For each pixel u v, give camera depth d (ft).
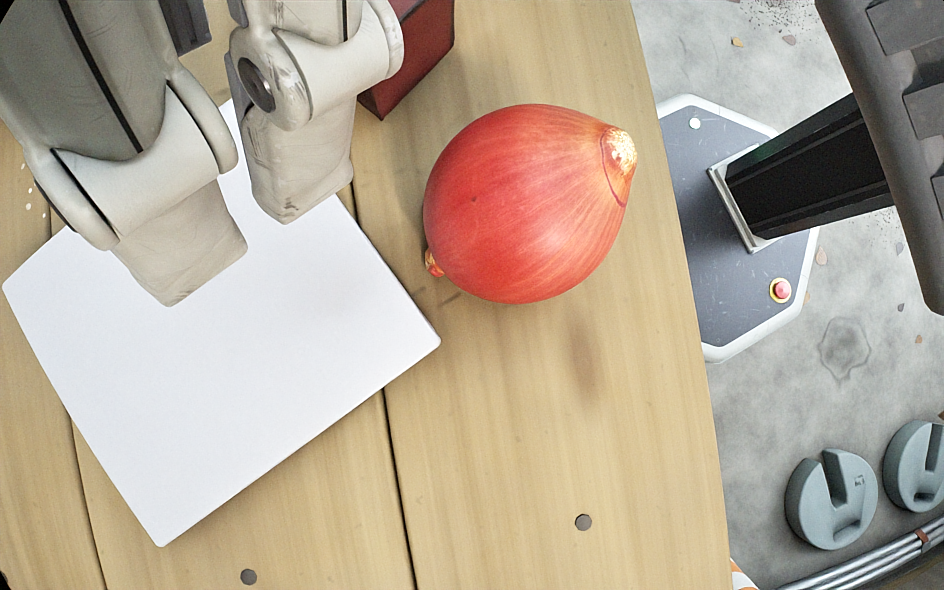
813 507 3.437
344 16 0.191
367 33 0.213
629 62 0.720
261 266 0.611
